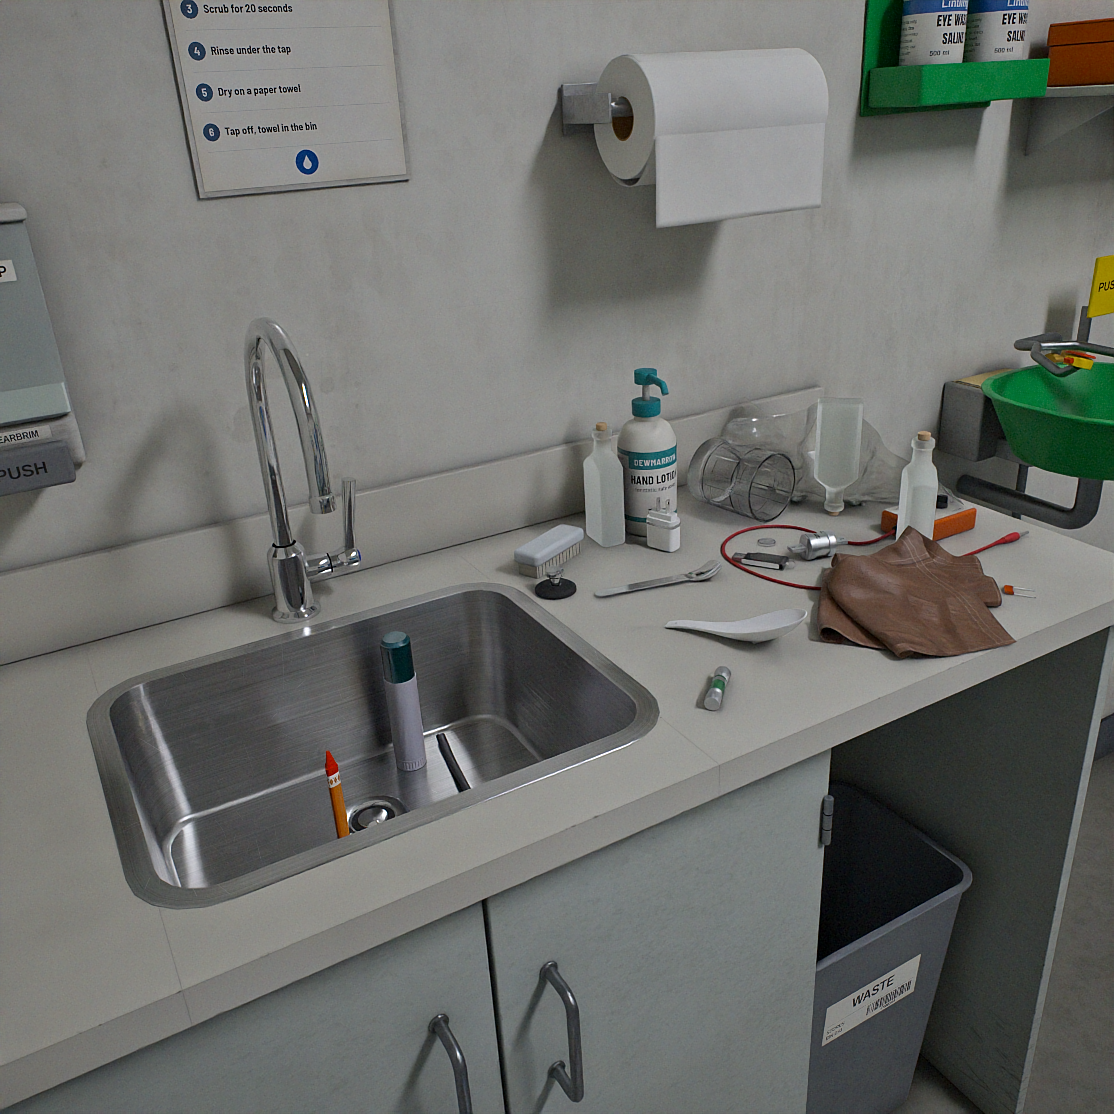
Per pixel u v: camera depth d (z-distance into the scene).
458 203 1.060
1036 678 1.172
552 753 1.023
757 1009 0.947
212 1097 0.663
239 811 0.990
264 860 0.923
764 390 1.357
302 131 0.957
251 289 0.986
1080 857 1.897
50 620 0.984
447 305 1.093
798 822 0.880
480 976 0.749
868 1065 1.347
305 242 0.997
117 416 0.965
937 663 0.889
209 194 0.936
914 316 1.451
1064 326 1.627
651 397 1.148
